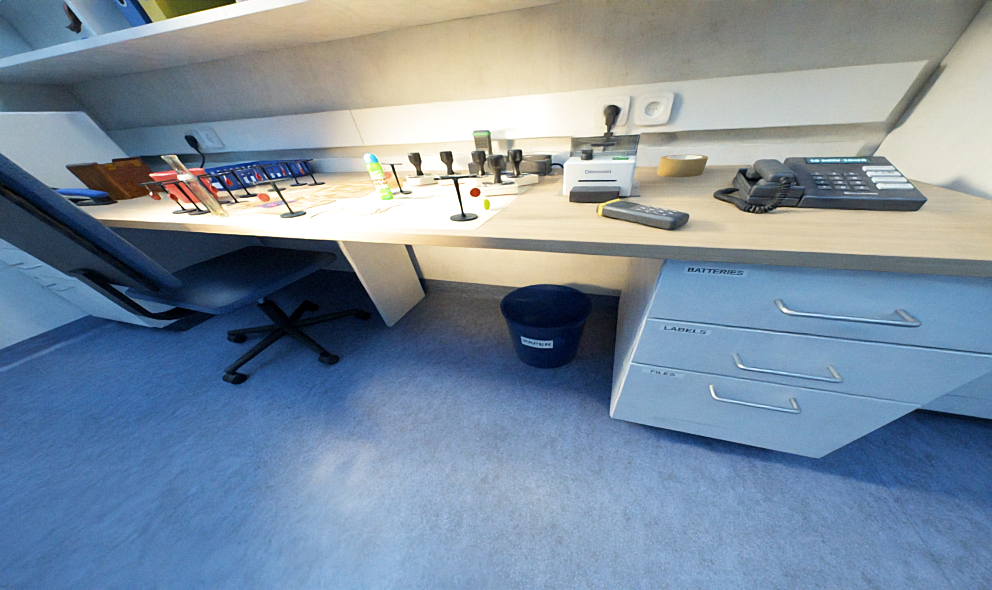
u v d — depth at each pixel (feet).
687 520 2.183
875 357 1.467
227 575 2.070
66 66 3.224
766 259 1.228
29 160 3.212
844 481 2.340
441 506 2.359
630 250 1.363
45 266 3.671
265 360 3.986
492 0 2.205
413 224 1.762
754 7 2.108
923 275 1.149
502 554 2.079
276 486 2.568
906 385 1.538
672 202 1.839
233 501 2.484
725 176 2.367
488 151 2.877
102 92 4.137
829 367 1.573
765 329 1.547
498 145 3.243
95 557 2.206
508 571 1.999
